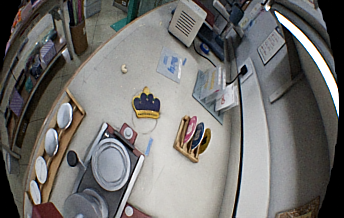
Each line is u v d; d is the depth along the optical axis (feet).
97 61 0.951
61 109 0.581
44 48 1.718
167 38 1.568
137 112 0.941
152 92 1.111
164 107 1.110
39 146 0.399
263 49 1.278
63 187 0.450
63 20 1.931
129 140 0.830
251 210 0.567
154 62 1.270
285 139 0.576
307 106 0.347
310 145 0.238
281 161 0.544
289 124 0.568
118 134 0.759
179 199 0.840
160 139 0.975
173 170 0.920
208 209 0.899
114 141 0.655
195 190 0.928
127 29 1.295
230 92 1.292
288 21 0.252
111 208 0.546
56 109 0.602
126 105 0.946
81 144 0.656
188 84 1.381
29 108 1.582
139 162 0.765
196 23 1.343
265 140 0.766
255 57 1.490
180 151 0.989
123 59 1.099
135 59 1.168
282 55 0.816
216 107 1.402
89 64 0.898
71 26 2.458
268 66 1.101
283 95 0.731
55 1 1.123
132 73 1.088
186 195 0.878
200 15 1.257
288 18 0.239
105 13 5.242
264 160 0.689
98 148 0.592
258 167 0.726
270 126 0.833
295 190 0.265
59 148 0.519
